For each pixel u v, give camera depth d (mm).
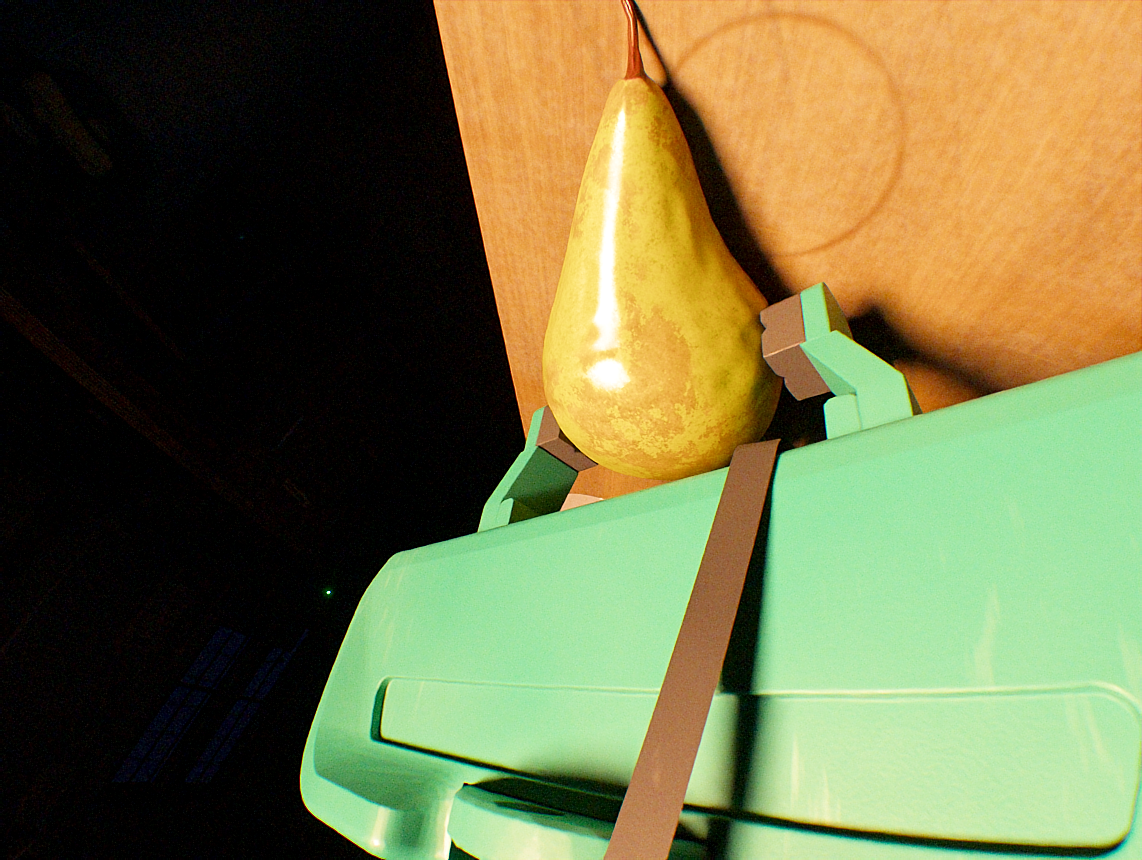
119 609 1890
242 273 1770
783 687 66
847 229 114
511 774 89
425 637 128
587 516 109
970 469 62
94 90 519
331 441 1687
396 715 125
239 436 1393
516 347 209
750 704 70
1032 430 59
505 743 96
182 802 2543
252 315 1649
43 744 1713
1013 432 60
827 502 73
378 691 132
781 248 126
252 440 1387
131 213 646
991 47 76
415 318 1795
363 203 1425
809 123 100
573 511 113
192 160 643
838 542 70
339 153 1304
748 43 93
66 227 1332
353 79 867
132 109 542
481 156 142
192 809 2604
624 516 101
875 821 53
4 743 1565
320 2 695
